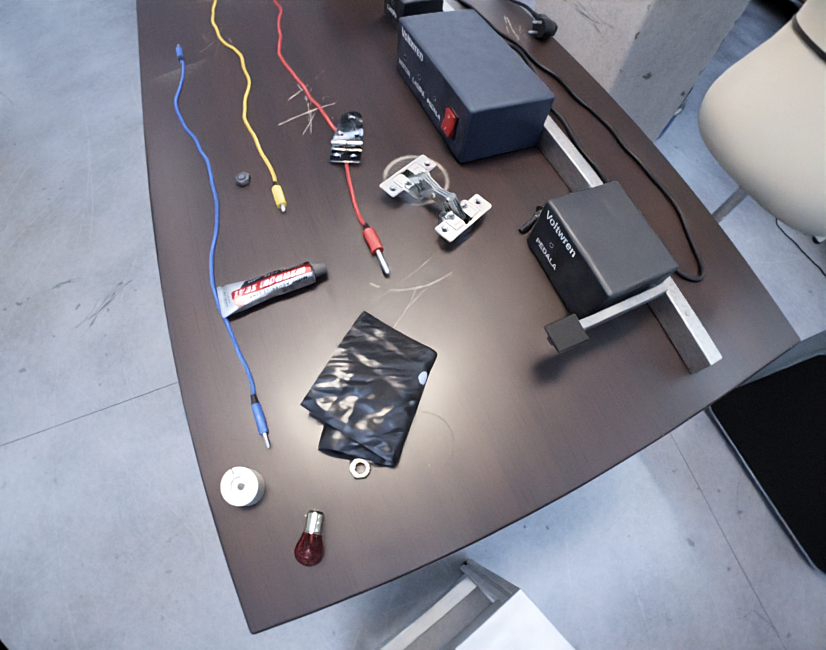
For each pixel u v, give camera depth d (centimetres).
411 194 47.4
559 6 88.2
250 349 39.7
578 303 41.8
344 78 57.9
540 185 51.7
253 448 35.9
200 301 41.4
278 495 34.4
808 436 95.6
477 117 45.4
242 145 50.9
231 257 43.9
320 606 30.8
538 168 52.9
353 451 35.0
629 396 40.7
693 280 47.1
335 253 45.0
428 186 46.2
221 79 56.6
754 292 47.8
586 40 85.4
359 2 68.2
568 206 40.8
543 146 53.5
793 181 56.2
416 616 91.0
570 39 89.7
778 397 100.7
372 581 32.0
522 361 41.5
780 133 55.0
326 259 44.6
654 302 44.4
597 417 39.5
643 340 43.5
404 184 47.2
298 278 41.1
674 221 51.4
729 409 118.5
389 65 60.0
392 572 32.5
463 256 46.1
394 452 35.2
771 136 56.2
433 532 34.2
